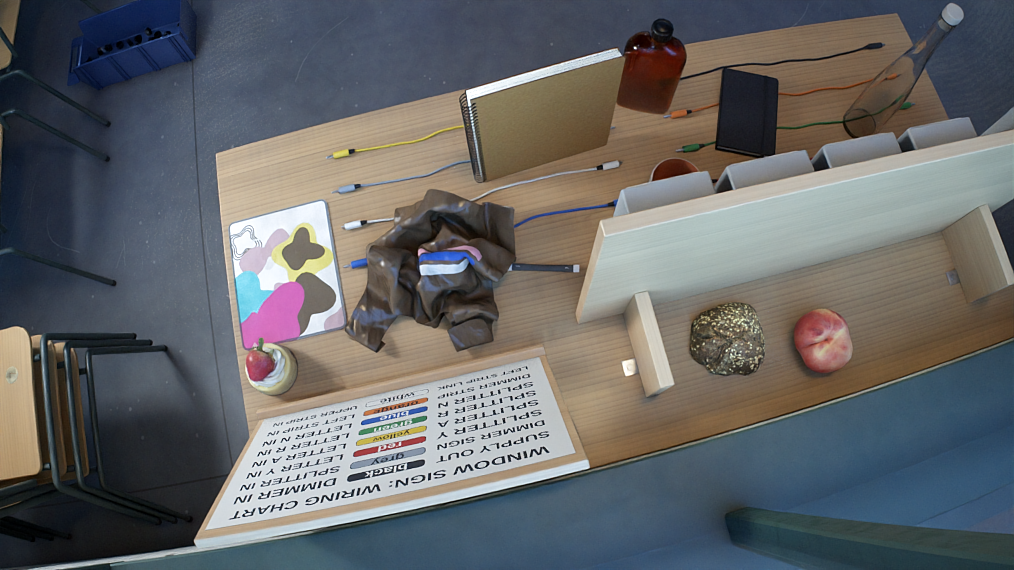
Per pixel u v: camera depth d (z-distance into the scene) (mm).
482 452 764
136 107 2155
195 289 1976
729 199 670
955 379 870
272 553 833
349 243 1091
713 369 1009
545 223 1092
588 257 1075
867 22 1188
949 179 764
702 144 1114
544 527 838
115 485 1821
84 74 2074
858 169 676
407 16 2210
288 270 1079
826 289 1053
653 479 850
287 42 2199
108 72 2116
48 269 2007
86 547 1770
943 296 1044
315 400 993
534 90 888
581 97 945
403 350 1043
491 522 841
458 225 1068
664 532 832
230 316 1952
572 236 1085
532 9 2205
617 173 1112
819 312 975
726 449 857
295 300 1066
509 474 707
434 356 1040
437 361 1038
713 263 879
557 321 1050
